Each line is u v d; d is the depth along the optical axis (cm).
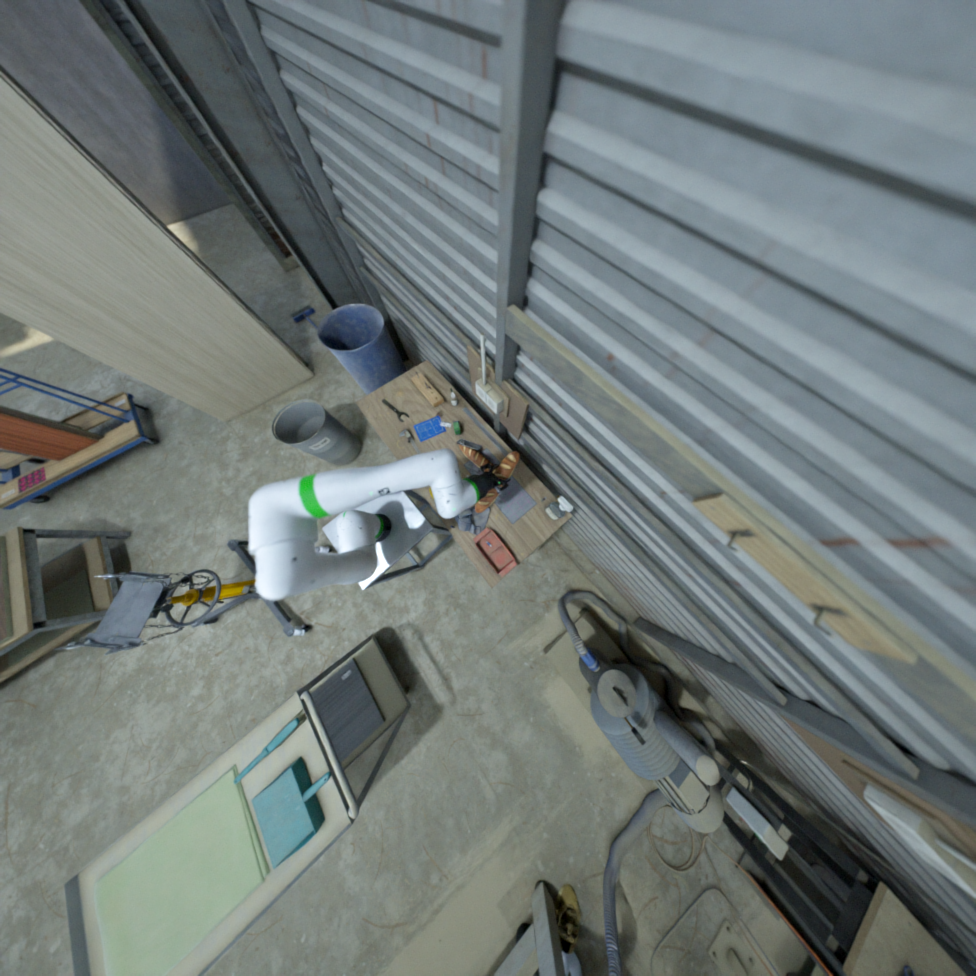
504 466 90.3
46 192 114.5
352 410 237.7
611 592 168.7
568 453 99.8
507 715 154.4
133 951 76.3
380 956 121.0
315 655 166.3
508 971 109.4
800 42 21.4
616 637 169.2
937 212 21.3
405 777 144.4
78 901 79.8
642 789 141.9
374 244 127.2
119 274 141.6
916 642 36.7
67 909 77.9
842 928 83.7
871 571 42.1
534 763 146.3
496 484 83.5
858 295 25.8
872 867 113.6
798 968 118.9
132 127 291.2
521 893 128.1
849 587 39.5
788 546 42.4
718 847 130.3
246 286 305.0
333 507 54.0
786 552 41.9
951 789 50.6
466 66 43.6
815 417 35.7
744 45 23.2
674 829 136.1
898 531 36.2
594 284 48.7
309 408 185.6
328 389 246.9
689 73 25.6
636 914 125.3
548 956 104.9
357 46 57.5
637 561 114.7
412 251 102.9
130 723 153.7
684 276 36.9
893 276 24.1
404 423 134.4
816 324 30.4
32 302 132.0
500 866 131.5
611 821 137.4
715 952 120.3
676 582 96.7
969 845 51.3
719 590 68.2
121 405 219.5
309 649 167.6
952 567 34.0
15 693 159.4
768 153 25.8
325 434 174.5
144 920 78.6
